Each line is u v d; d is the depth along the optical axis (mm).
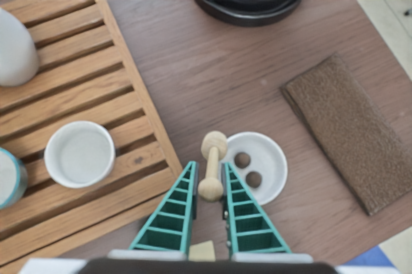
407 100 360
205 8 371
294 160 336
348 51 374
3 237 296
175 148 334
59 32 307
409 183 323
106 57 302
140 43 365
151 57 361
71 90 292
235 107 349
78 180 255
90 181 255
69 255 302
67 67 298
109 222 263
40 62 298
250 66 363
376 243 317
